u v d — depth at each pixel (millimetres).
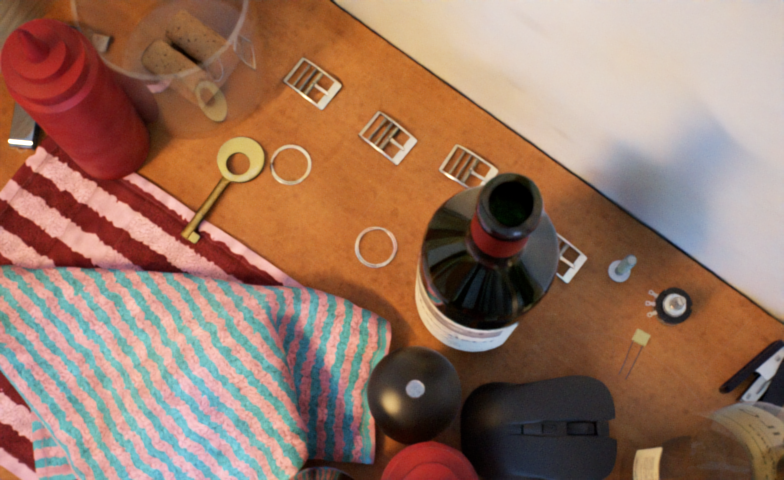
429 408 654
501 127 830
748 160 622
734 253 754
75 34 661
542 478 781
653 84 619
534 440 749
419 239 814
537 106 761
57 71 648
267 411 733
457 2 700
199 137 828
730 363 797
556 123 765
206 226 812
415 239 814
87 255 808
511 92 771
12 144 817
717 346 799
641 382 794
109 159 770
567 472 753
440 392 656
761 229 691
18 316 773
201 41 790
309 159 822
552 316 803
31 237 810
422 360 661
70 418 755
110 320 767
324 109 832
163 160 825
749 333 801
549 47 667
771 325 802
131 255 808
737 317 803
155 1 848
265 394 734
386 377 659
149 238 810
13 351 762
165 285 776
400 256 811
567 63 670
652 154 702
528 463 748
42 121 687
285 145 825
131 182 818
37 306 774
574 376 769
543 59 688
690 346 799
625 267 769
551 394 759
